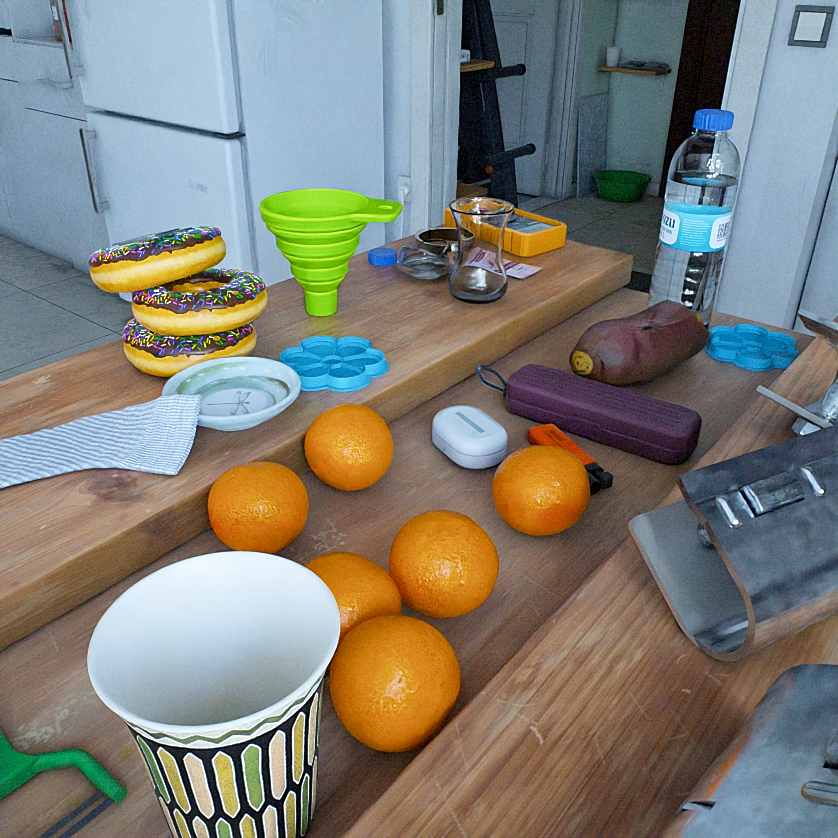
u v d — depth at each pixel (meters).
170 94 2.186
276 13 2.108
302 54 2.217
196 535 0.512
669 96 4.159
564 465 0.495
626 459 0.602
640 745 0.342
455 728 0.349
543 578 0.486
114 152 2.462
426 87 2.482
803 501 0.386
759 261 2.062
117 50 2.259
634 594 0.423
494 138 3.205
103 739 0.384
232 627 0.342
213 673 0.348
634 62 4.164
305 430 0.566
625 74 4.258
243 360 0.611
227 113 2.090
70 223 3.050
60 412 0.584
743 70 1.903
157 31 2.121
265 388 0.599
